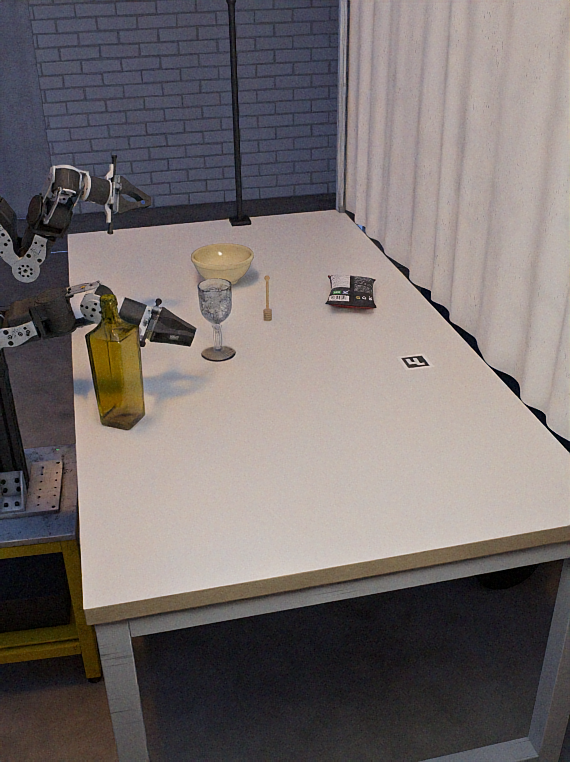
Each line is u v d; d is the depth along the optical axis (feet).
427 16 6.182
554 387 5.044
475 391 5.548
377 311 6.638
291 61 16.616
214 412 5.373
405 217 7.236
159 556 4.203
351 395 5.529
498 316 5.647
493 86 5.373
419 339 6.209
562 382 4.957
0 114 15.994
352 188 8.599
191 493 4.645
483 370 5.790
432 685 6.789
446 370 5.799
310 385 5.650
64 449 7.042
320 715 6.557
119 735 4.399
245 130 17.076
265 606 4.188
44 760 6.238
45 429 10.192
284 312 6.648
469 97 5.646
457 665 6.962
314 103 17.098
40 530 6.136
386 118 7.372
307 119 17.231
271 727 6.468
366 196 8.177
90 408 5.439
